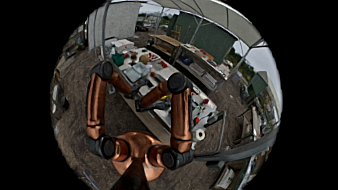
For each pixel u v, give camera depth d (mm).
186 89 341
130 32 3256
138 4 1805
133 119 1540
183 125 312
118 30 2641
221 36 2276
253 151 161
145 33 4655
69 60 1680
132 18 2506
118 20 2109
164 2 1434
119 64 960
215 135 1820
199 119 882
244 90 3308
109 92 1660
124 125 1424
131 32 3299
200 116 907
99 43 2423
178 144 298
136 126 1487
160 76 976
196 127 820
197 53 1981
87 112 225
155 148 406
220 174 1218
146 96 471
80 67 1731
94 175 640
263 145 115
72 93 1250
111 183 706
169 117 803
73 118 1020
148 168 371
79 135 935
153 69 1111
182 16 2676
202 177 1165
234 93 3403
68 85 1263
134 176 82
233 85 3917
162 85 413
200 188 986
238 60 8019
